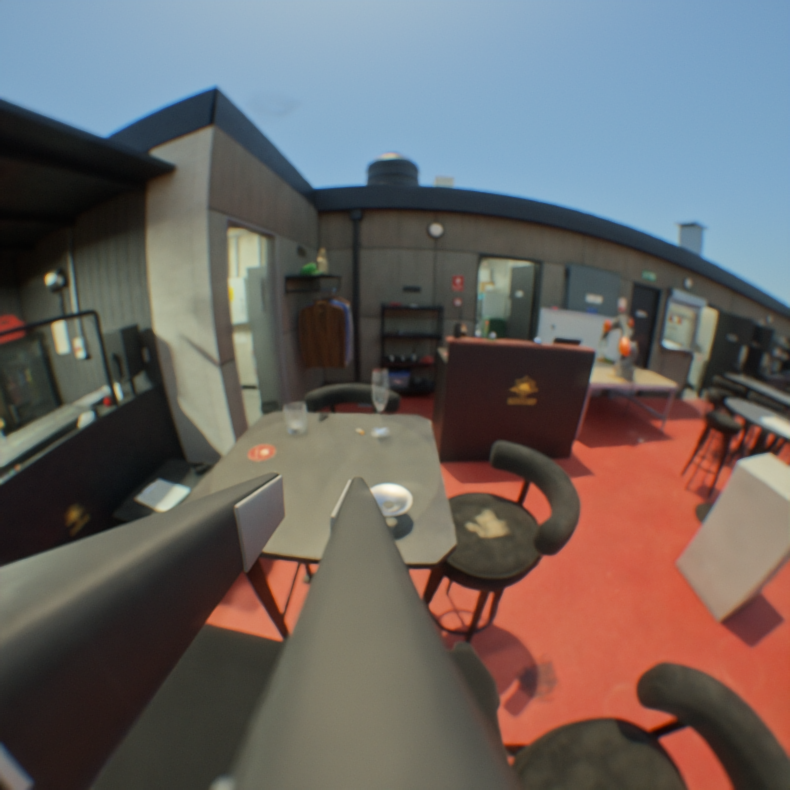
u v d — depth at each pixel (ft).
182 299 4.624
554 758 0.751
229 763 0.485
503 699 2.549
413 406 12.441
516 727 2.108
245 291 11.925
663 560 4.169
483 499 3.322
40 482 2.193
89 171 2.265
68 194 2.615
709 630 2.318
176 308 4.687
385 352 13.392
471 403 7.793
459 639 3.601
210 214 4.088
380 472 2.636
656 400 13.467
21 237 2.994
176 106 2.967
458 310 12.583
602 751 0.687
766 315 10.875
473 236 11.291
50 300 4.367
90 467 3.235
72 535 2.597
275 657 1.015
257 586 2.587
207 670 0.872
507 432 8.124
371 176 15.077
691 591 3.212
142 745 0.412
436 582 3.279
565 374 7.410
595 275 11.408
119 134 2.989
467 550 2.598
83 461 3.095
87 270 4.197
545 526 2.068
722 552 2.837
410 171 14.856
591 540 5.227
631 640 2.850
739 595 2.153
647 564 4.219
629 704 1.887
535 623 3.679
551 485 2.640
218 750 0.524
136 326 4.502
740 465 2.852
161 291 4.540
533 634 3.491
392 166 14.420
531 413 7.883
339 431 3.364
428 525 2.013
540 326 12.079
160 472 4.763
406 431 3.391
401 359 12.682
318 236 11.382
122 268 4.276
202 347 4.986
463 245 11.467
